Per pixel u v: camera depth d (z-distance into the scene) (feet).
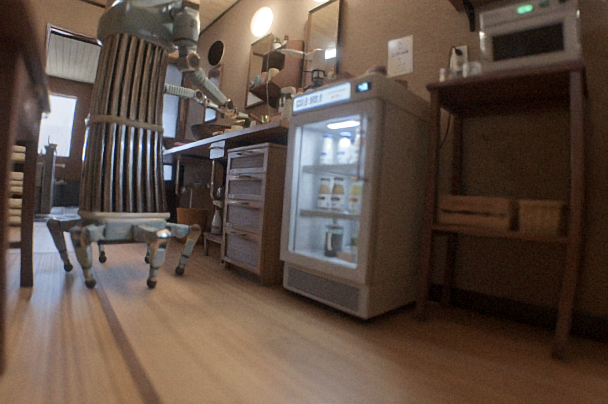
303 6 7.047
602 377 2.195
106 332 2.551
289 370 2.378
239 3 9.592
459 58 4.177
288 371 2.361
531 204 2.876
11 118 1.694
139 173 4.318
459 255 4.250
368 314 3.420
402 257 3.835
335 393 2.094
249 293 4.351
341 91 3.717
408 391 2.139
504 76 2.997
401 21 5.046
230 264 5.743
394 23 5.153
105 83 3.823
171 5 4.269
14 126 1.750
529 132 3.606
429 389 2.161
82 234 3.329
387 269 3.620
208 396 1.901
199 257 6.483
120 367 2.044
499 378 2.274
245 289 4.526
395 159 3.609
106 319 2.826
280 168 4.892
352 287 3.554
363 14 5.675
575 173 2.536
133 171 4.298
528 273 3.558
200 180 9.913
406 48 4.971
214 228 6.702
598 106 3.009
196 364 2.295
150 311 3.237
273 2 8.041
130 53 3.961
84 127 18.091
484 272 3.976
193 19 4.252
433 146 3.650
